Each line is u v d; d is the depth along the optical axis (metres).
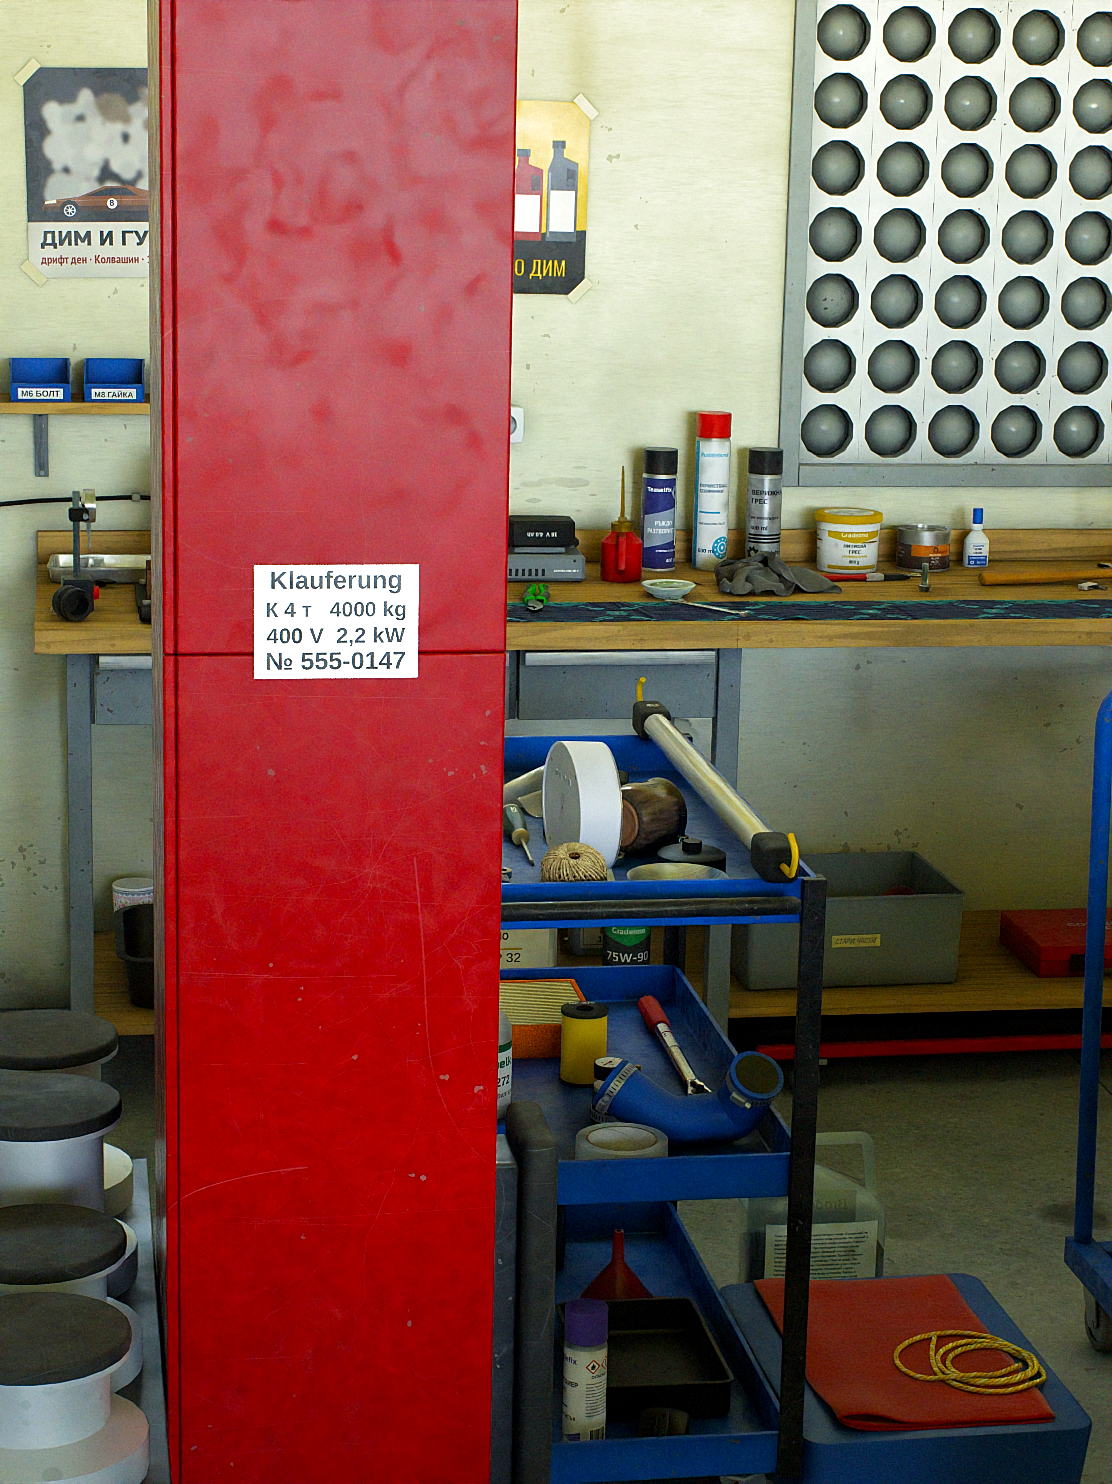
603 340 5.536
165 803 1.811
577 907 3.264
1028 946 5.449
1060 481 5.724
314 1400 1.912
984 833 5.870
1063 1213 4.723
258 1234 1.881
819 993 3.416
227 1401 1.902
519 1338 2.018
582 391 5.550
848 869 5.572
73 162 5.310
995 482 5.704
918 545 5.548
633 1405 3.668
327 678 1.810
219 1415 1.903
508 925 3.351
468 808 1.842
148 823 5.598
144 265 5.369
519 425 5.495
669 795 3.677
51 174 5.308
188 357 1.754
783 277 5.564
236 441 1.770
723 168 5.501
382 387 1.777
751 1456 3.544
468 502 1.800
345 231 1.753
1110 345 5.725
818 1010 3.420
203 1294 1.884
